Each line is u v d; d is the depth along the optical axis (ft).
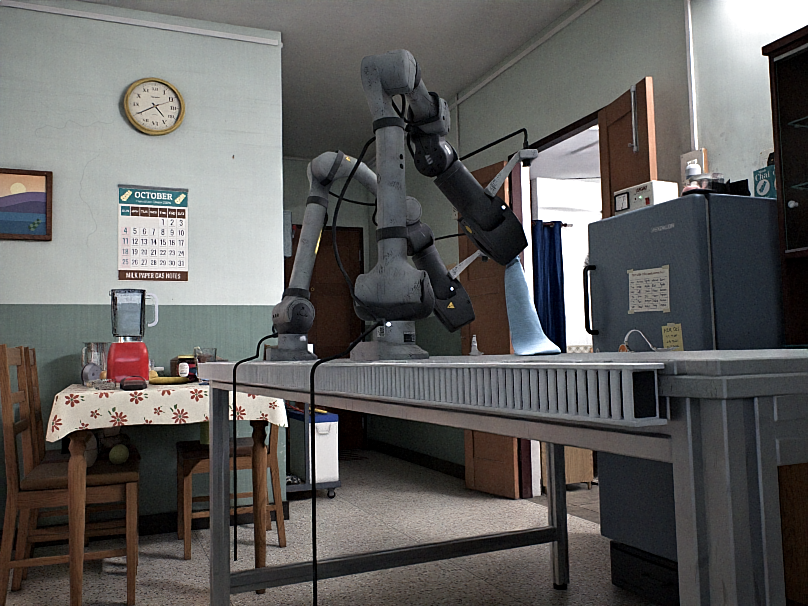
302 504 13.883
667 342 7.576
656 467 7.720
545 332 23.840
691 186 7.915
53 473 8.496
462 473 16.186
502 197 14.283
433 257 5.740
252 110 12.948
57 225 11.593
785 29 8.584
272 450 10.820
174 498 11.955
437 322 17.548
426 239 5.759
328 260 21.674
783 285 7.414
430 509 13.167
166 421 8.187
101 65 12.031
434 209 17.747
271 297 12.824
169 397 8.235
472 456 14.874
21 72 11.563
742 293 7.396
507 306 4.538
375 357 3.462
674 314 7.487
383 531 11.605
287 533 11.623
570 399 1.866
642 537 7.916
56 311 11.493
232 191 12.702
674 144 10.244
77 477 7.968
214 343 12.388
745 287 7.418
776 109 7.513
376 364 3.010
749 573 1.585
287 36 13.450
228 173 12.699
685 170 9.317
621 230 8.266
